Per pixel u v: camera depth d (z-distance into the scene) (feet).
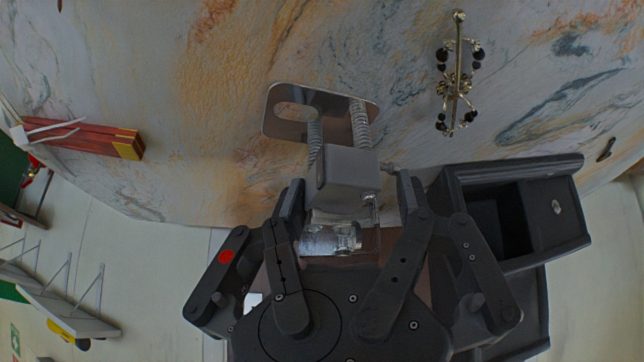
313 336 0.226
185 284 1.624
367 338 0.193
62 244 1.717
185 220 1.307
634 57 0.167
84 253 1.693
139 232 1.830
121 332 1.358
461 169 0.669
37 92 0.320
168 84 0.402
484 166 0.657
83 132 0.455
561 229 0.549
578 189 0.998
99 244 1.753
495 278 0.219
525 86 0.376
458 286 0.284
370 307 0.220
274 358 0.211
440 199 0.734
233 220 1.248
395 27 0.314
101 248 1.734
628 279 1.041
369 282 0.274
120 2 0.228
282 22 0.312
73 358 1.088
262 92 0.443
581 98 0.357
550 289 1.363
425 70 0.385
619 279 1.111
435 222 0.341
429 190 0.848
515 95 0.405
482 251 0.256
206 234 1.828
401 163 0.692
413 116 0.502
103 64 0.323
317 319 0.243
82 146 0.486
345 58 0.374
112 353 1.236
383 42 0.341
